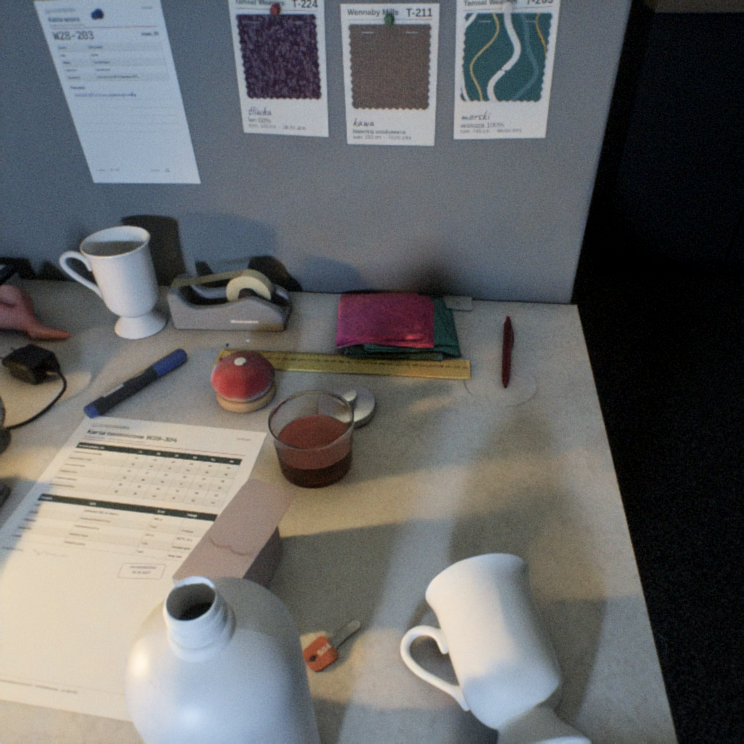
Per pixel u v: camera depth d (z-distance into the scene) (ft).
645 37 6.101
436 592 1.508
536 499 1.948
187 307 2.641
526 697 1.293
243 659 0.964
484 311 2.773
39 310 2.867
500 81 2.266
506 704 1.297
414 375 2.424
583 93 2.263
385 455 2.109
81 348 2.628
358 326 2.563
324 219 2.704
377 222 2.682
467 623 1.407
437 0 2.137
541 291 2.793
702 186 6.828
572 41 2.164
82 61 2.410
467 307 2.783
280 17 2.224
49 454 2.150
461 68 2.257
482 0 2.117
